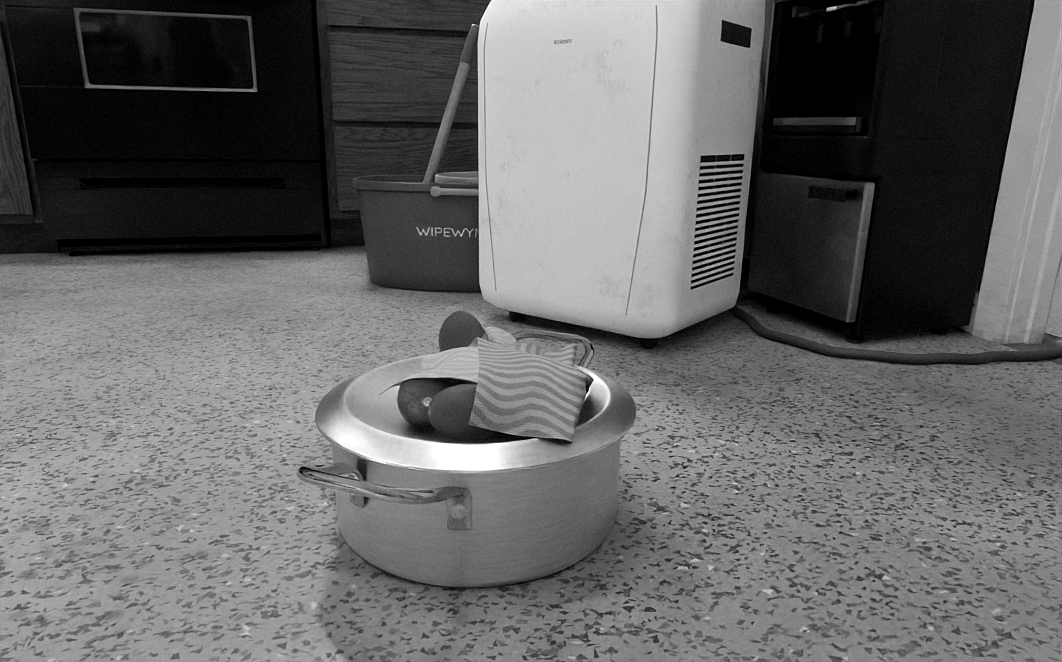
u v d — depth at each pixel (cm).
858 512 75.1
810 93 148.6
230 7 198.7
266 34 202.6
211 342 130.8
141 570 63.7
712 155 122.8
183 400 103.1
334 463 58.8
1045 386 113.9
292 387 108.8
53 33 190.9
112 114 199.1
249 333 136.8
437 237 168.8
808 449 89.9
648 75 112.9
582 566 65.1
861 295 130.9
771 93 145.9
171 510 73.7
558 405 62.2
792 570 65.0
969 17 122.0
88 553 66.1
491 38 130.2
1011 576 64.6
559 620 57.9
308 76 208.0
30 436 90.6
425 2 215.4
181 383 109.9
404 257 171.8
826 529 71.8
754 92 131.5
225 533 69.7
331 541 68.5
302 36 204.8
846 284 130.8
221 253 221.8
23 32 189.3
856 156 125.8
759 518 73.7
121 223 208.2
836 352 126.2
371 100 219.3
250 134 208.6
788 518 73.7
